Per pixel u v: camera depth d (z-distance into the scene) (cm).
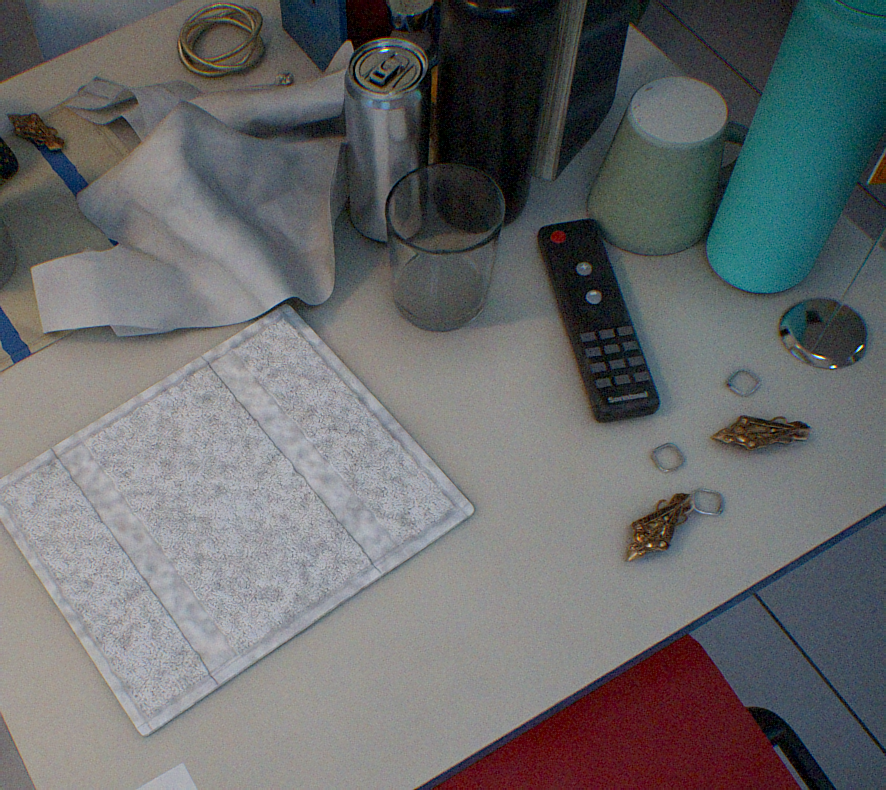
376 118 71.8
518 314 79.2
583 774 92.7
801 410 73.7
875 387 74.1
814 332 75.6
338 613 69.6
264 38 94.6
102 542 72.8
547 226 80.6
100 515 73.8
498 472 73.4
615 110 87.6
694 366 76.0
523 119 73.2
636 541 69.3
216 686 67.7
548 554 70.4
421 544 70.9
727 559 69.3
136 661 68.8
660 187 75.6
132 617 70.2
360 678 67.5
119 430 76.8
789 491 71.1
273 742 66.1
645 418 74.4
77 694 68.5
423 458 73.8
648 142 73.6
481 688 66.7
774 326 77.0
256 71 92.8
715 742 93.1
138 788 65.5
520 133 74.2
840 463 71.7
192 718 67.2
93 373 79.7
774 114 66.2
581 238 79.8
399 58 72.1
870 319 76.6
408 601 69.6
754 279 76.6
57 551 72.8
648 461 72.9
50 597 71.7
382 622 69.1
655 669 96.4
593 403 74.0
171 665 68.5
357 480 73.5
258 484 73.9
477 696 66.5
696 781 91.8
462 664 67.4
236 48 90.8
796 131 65.5
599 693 95.8
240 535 72.2
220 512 73.2
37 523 73.9
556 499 72.1
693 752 92.8
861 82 61.1
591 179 84.4
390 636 68.6
